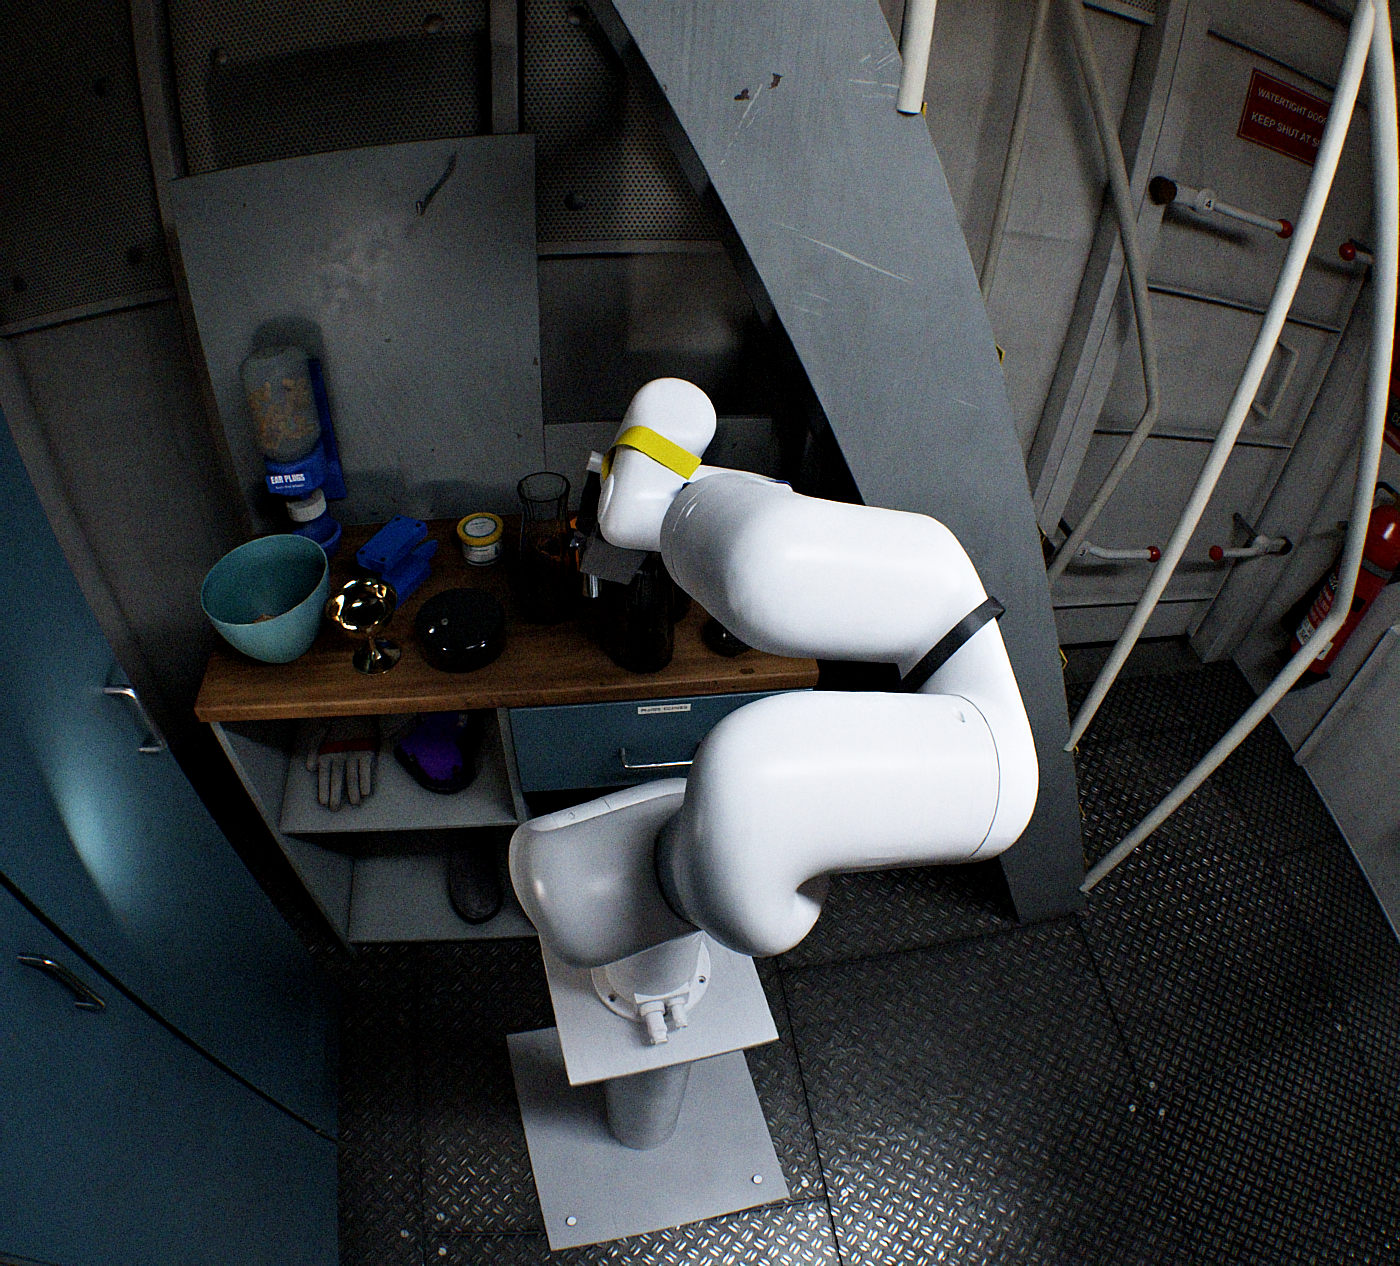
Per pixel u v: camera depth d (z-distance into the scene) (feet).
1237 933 5.484
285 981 3.724
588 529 2.681
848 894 5.802
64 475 4.444
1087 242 4.394
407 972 5.143
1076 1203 4.075
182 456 4.573
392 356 3.539
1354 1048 4.609
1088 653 7.736
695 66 1.621
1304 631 6.147
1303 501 6.229
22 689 1.861
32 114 2.772
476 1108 4.515
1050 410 5.199
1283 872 5.887
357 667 3.429
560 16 3.151
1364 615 5.646
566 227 3.964
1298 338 5.410
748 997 2.665
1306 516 6.416
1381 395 2.481
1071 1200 4.094
